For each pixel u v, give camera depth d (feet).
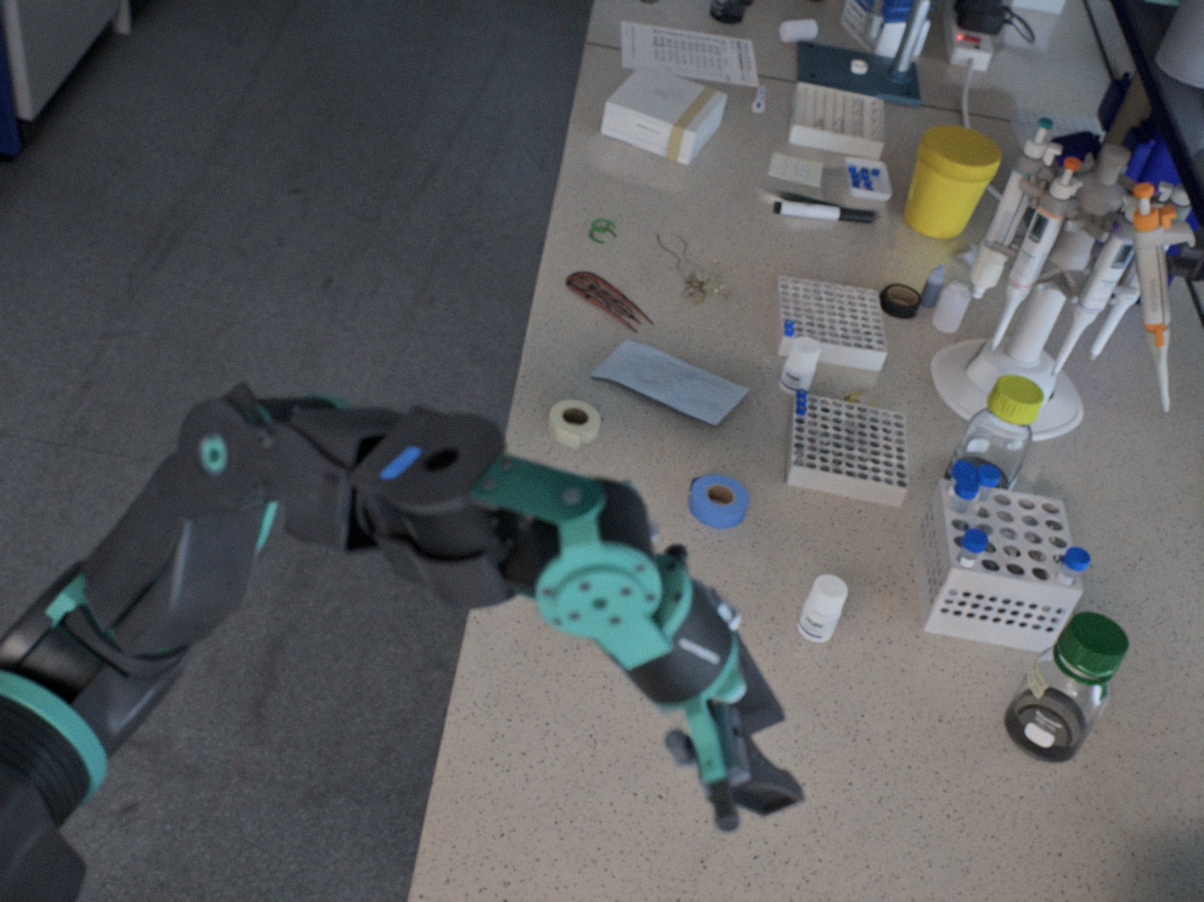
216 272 10.137
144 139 11.194
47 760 2.648
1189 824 4.231
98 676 2.768
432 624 8.112
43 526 8.194
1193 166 4.506
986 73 7.682
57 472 8.511
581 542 2.063
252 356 9.544
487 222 11.154
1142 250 4.203
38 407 8.878
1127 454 5.463
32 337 9.333
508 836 3.818
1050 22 8.283
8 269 9.789
